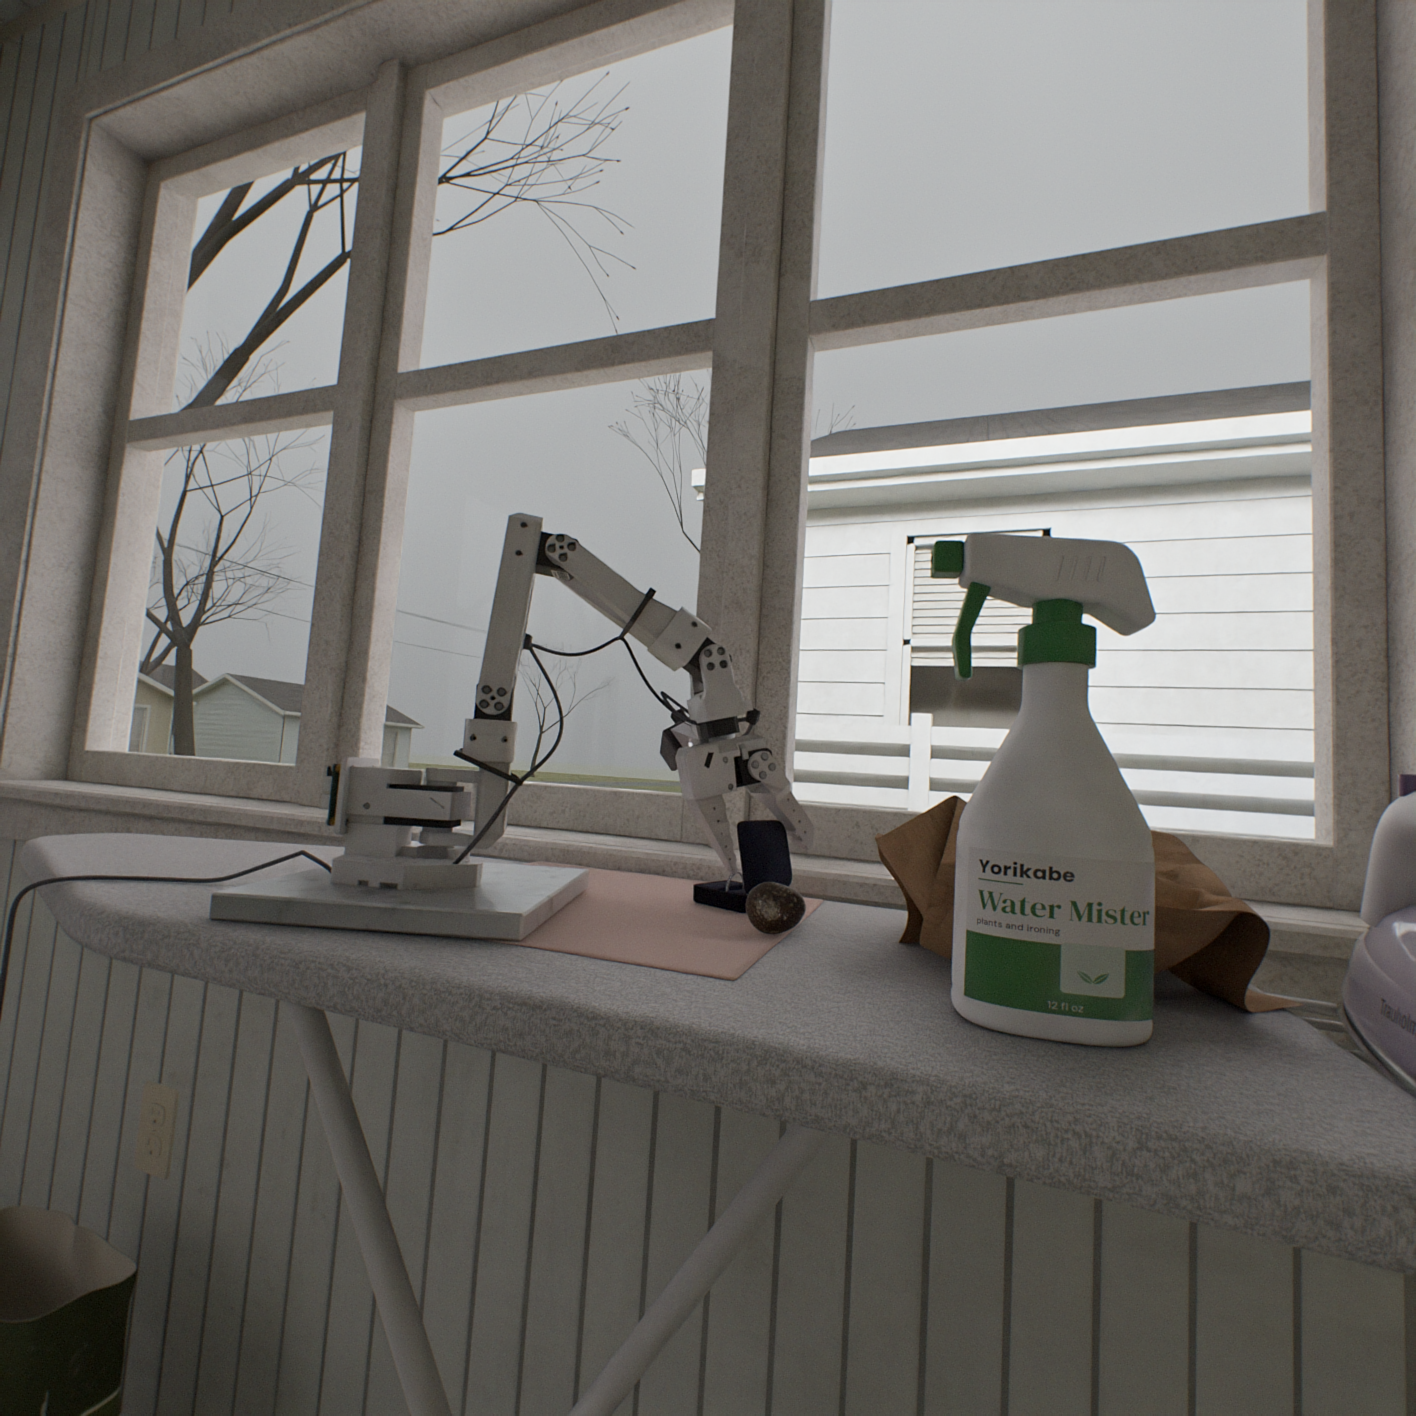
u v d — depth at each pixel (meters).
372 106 1.128
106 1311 0.746
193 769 1.125
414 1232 0.791
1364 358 0.641
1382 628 0.618
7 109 1.336
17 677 1.167
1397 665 0.603
